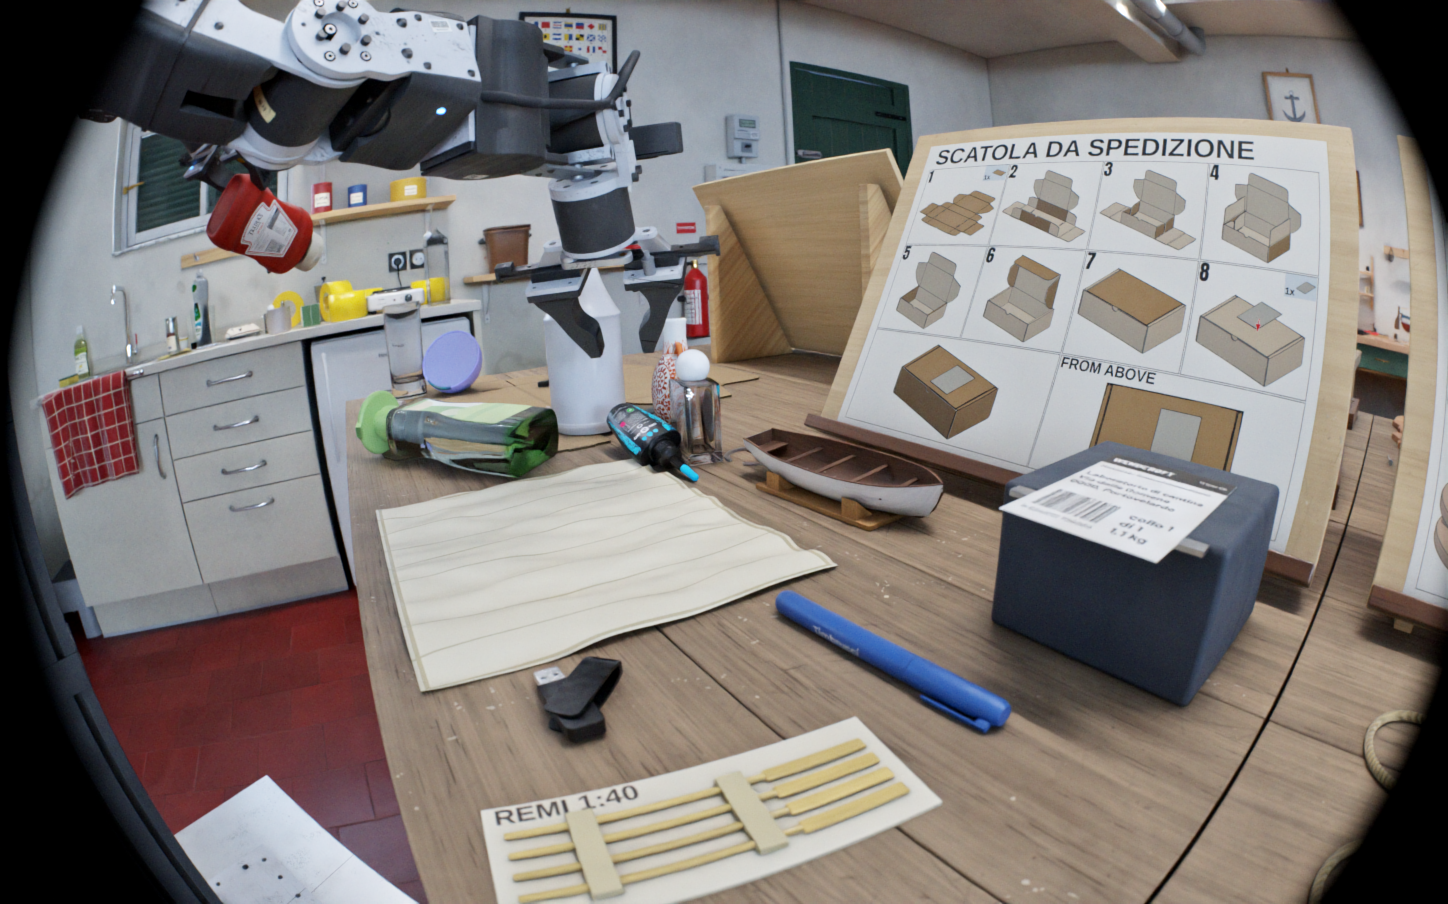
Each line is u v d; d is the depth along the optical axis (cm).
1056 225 49.2
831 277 100.2
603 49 261.4
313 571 197.0
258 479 176.1
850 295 99.5
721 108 301.1
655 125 48.3
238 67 18.0
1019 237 52.0
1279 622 26.5
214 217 52.4
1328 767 15.7
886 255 64.5
